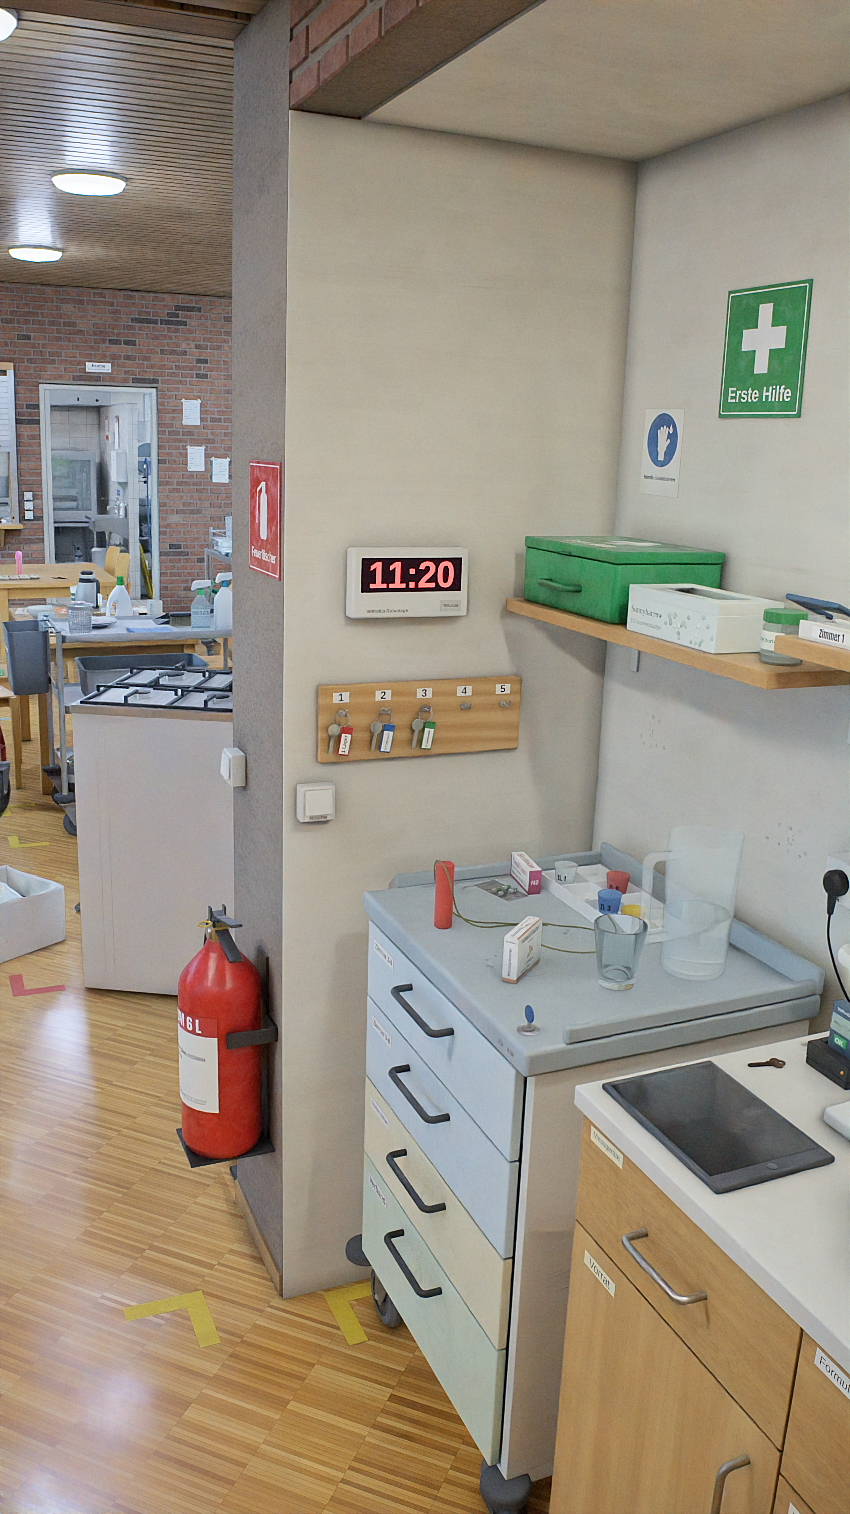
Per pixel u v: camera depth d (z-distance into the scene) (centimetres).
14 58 378.9
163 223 680.3
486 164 198.9
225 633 514.7
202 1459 198.7
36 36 357.0
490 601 219.2
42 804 553.4
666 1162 135.7
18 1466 195.0
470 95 173.2
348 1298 239.7
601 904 199.4
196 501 1068.1
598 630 188.8
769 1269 117.7
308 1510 189.6
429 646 216.5
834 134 165.5
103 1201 267.4
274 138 192.3
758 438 186.1
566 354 213.3
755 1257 119.6
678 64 154.7
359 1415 209.8
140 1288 239.9
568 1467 163.5
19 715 613.2
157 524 1061.2
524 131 192.3
